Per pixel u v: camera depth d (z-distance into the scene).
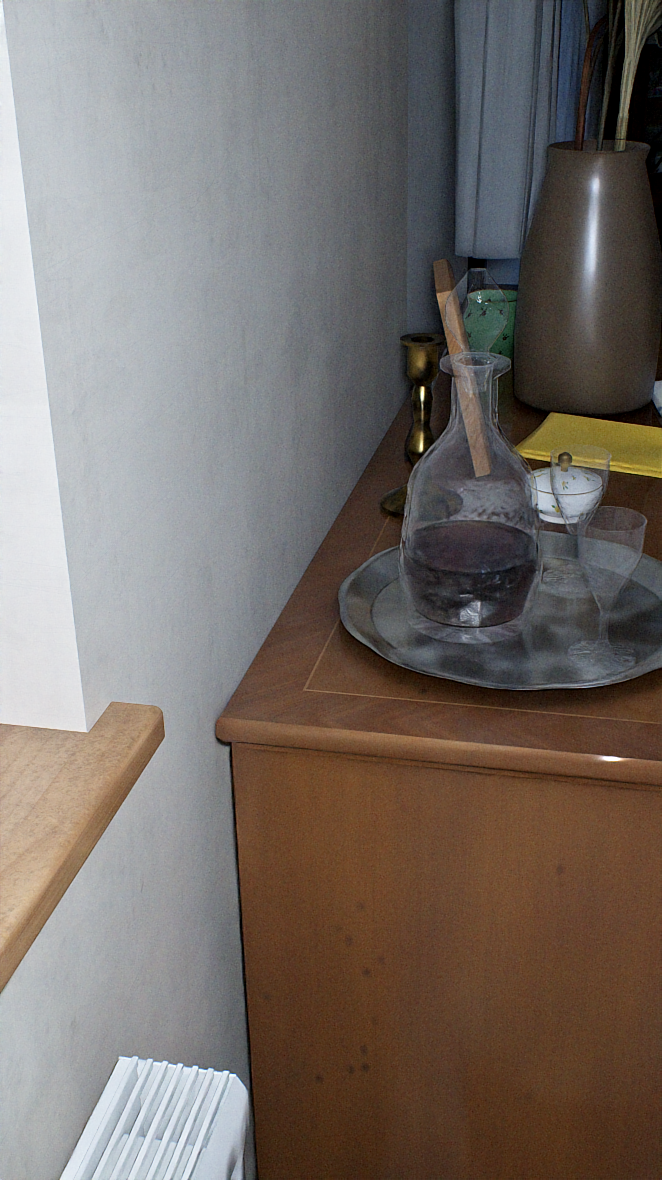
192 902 1.037
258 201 1.069
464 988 1.037
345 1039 1.088
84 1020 0.830
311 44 1.196
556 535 1.215
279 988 1.080
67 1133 0.816
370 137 1.482
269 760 0.987
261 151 1.066
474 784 0.955
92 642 0.795
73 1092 0.821
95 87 0.738
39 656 0.781
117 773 0.759
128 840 0.883
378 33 1.482
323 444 1.367
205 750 1.040
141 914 0.920
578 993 1.014
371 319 1.568
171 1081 0.771
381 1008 1.065
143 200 0.822
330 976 1.063
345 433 1.471
